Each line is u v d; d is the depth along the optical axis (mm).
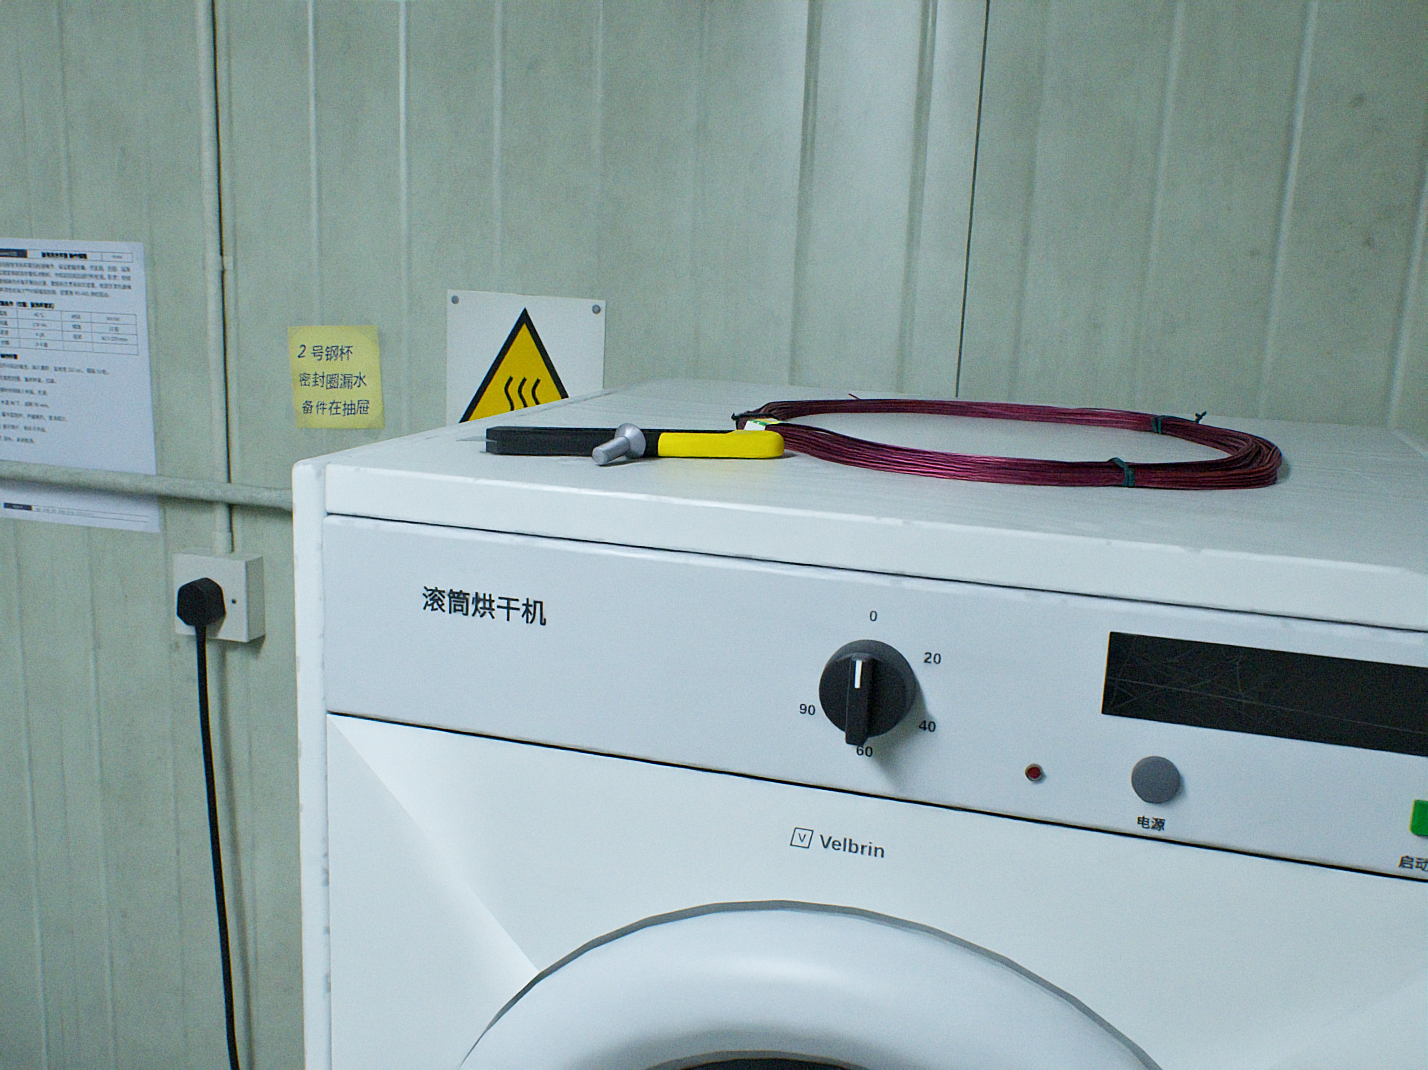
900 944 631
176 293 1411
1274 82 1084
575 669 670
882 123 1176
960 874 637
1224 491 726
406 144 1307
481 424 866
